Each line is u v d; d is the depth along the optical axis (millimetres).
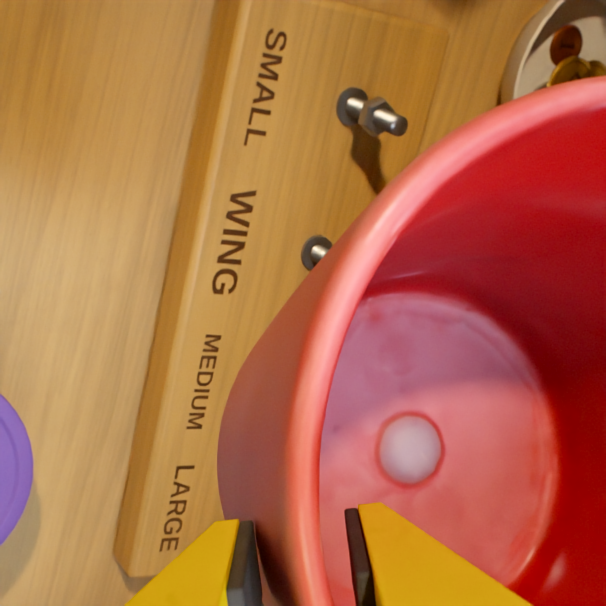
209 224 458
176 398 489
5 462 430
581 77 542
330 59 452
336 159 475
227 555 141
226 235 465
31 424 486
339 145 473
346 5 447
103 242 465
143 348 497
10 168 431
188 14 439
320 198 480
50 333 471
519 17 518
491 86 528
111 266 471
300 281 494
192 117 460
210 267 468
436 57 477
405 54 469
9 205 438
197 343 481
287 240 481
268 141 455
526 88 534
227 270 472
